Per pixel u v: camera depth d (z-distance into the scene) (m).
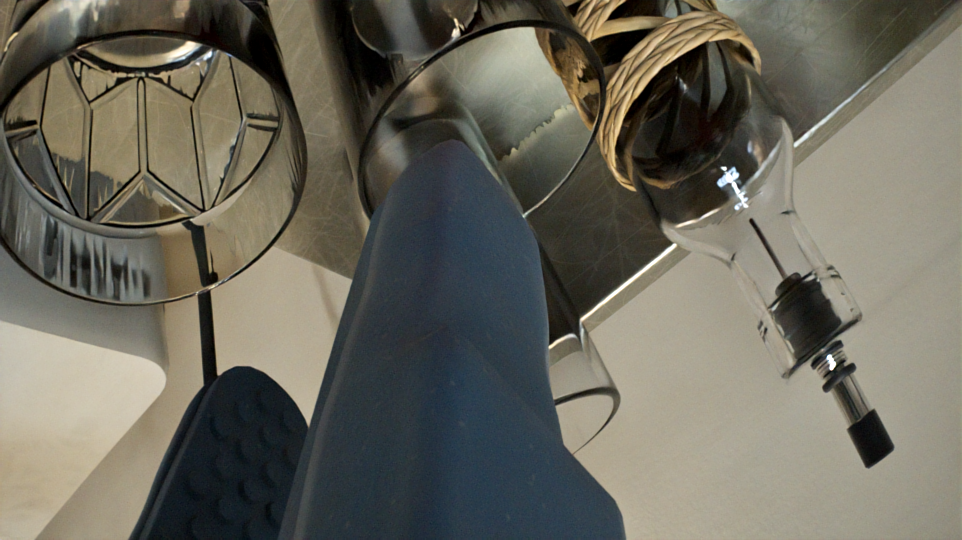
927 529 0.229
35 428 0.334
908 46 0.248
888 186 0.271
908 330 0.253
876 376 0.257
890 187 0.270
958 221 0.249
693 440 0.296
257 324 0.486
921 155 0.264
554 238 0.325
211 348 0.291
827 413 0.265
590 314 0.307
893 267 0.262
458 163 0.060
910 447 0.242
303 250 0.342
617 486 0.311
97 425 0.362
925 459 0.237
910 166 0.267
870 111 0.282
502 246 0.057
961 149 0.254
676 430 0.302
